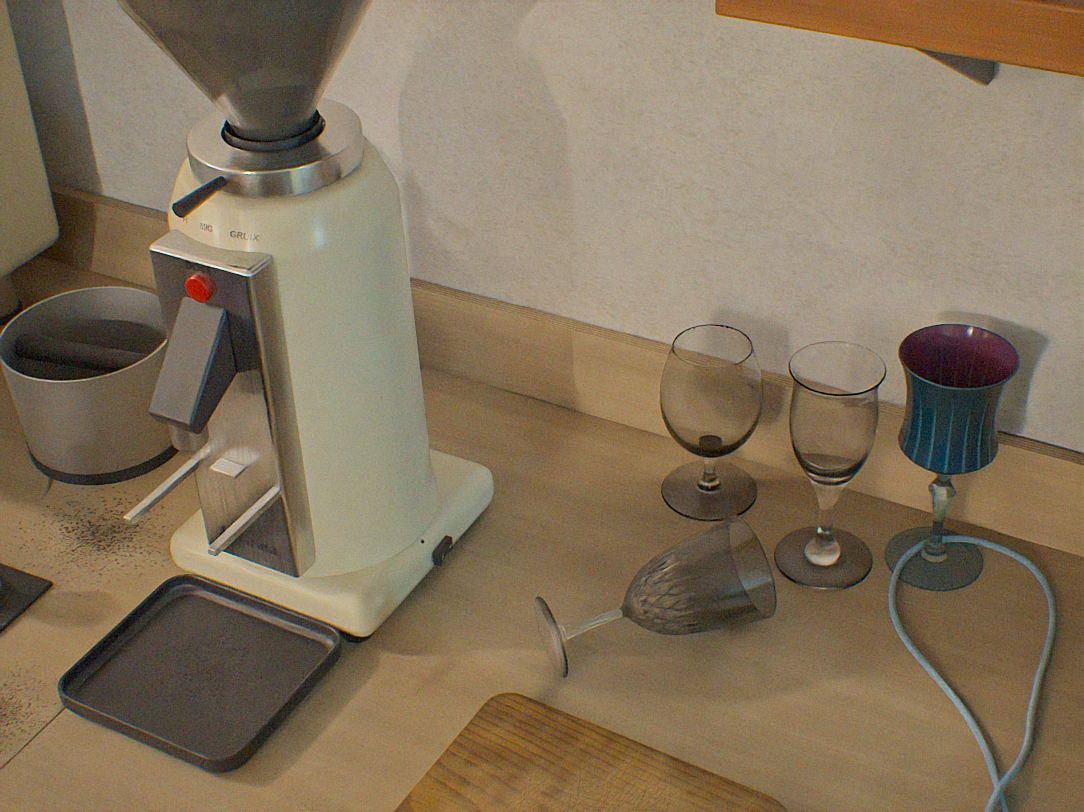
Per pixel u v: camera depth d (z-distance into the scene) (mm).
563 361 1522
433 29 1419
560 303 1511
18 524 1440
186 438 1164
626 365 1487
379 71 1472
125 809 1172
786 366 1422
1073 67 931
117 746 1222
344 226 1152
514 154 1447
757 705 1232
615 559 1373
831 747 1195
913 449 1269
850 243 1327
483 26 1391
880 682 1246
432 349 1597
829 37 1241
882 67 1233
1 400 1597
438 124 1471
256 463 1221
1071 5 916
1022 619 1296
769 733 1208
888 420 1377
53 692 1270
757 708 1229
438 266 1561
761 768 1181
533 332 1521
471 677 1267
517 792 1148
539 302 1523
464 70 1425
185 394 1149
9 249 1631
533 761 1171
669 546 1384
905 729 1207
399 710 1241
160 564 1389
